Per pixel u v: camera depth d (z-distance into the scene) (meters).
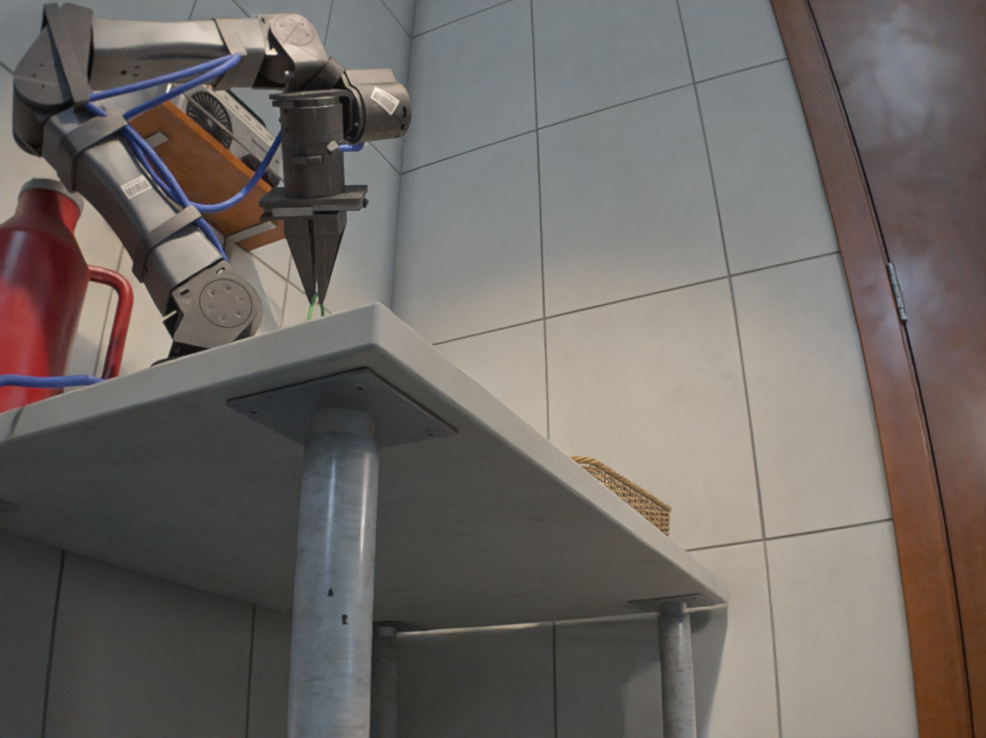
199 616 0.934
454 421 0.450
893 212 1.141
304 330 0.394
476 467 0.520
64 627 0.756
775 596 1.021
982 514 0.938
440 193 1.556
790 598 1.011
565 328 1.319
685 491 1.130
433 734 1.152
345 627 0.379
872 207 1.158
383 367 0.389
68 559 0.781
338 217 0.807
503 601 0.967
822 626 0.979
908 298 1.085
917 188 1.137
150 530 0.678
